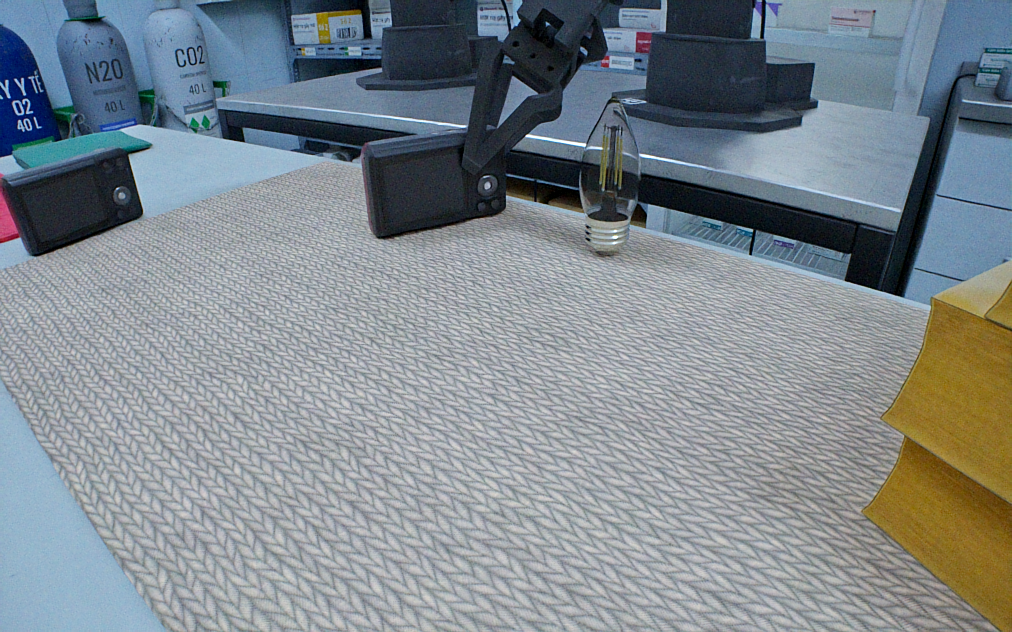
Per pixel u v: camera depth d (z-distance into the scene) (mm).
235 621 143
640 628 141
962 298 123
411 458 200
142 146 672
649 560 160
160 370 247
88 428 212
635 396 227
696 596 148
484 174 383
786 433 203
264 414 221
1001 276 133
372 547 166
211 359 255
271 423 216
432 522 175
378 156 341
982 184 1073
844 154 464
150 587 151
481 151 357
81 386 237
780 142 495
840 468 186
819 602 143
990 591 131
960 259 1156
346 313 289
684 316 279
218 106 835
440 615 147
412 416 219
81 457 197
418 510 179
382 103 686
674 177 438
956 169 1094
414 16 800
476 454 201
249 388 236
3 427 217
